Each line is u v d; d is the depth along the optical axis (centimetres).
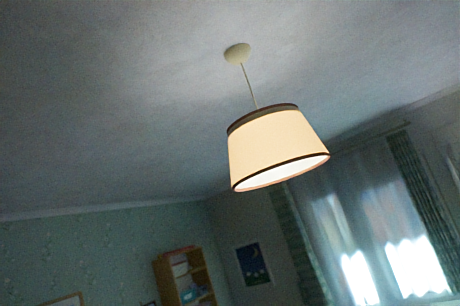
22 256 226.0
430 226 265.2
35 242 236.2
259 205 373.4
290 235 334.7
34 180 181.1
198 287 338.5
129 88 121.4
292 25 114.9
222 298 372.9
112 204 297.3
